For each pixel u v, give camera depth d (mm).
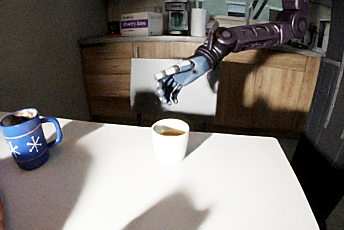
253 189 269
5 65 837
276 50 1317
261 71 1417
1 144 359
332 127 497
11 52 863
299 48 1313
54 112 1344
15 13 819
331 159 503
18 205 219
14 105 945
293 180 276
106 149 368
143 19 1424
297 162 664
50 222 205
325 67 497
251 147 373
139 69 800
